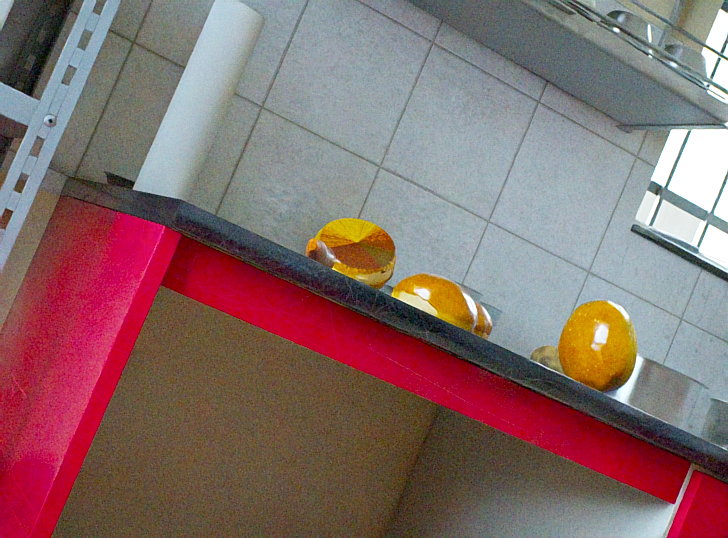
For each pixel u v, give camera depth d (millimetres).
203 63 1411
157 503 1773
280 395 1824
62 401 1181
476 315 1457
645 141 2004
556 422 1300
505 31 1743
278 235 1791
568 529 1514
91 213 1424
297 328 1182
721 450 1333
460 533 1719
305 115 1787
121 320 1105
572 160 1958
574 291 1985
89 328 1203
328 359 1846
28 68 1639
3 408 1425
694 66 1749
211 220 1098
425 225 1876
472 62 1876
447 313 1421
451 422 1859
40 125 1215
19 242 1663
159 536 1779
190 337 1765
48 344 1345
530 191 1936
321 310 1189
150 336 1743
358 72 1810
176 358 1760
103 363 1101
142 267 1114
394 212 1855
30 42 1604
